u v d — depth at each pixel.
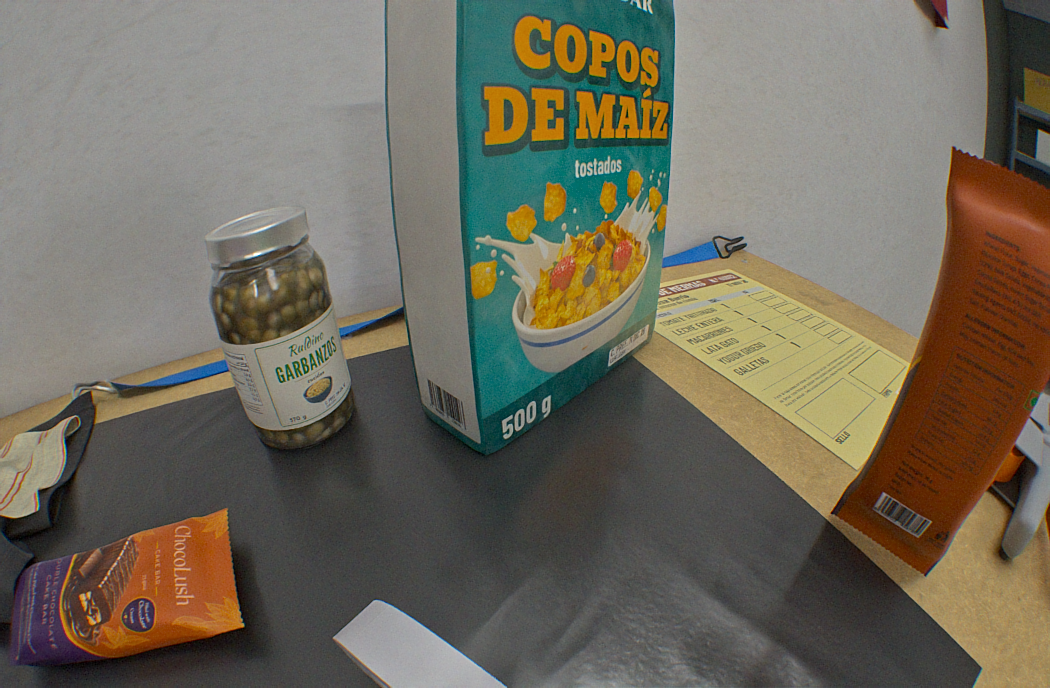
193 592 0.128
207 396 0.291
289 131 0.315
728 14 0.434
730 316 0.416
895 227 0.910
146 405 0.274
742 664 0.137
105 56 0.173
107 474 0.198
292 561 0.178
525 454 0.255
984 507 0.175
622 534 0.204
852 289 0.900
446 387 0.248
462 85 0.154
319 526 0.200
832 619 0.145
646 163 0.272
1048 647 0.066
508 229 0.202
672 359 0.348
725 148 0.536
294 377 0.223
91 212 0.235
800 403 0.291
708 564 0.185
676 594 0.172
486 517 0.214
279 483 0.222
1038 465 0.142
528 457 0.253
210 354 0.350
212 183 0.299
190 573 0.136
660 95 0.258
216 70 0.251
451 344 0.227
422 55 0.160
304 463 0.239
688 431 0.271
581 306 0.269
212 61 0.244
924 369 0.132
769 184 0.606
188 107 0.253
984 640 0.099
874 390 0.301
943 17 0.589
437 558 0.190
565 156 0.212
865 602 0.148
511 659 0.147
